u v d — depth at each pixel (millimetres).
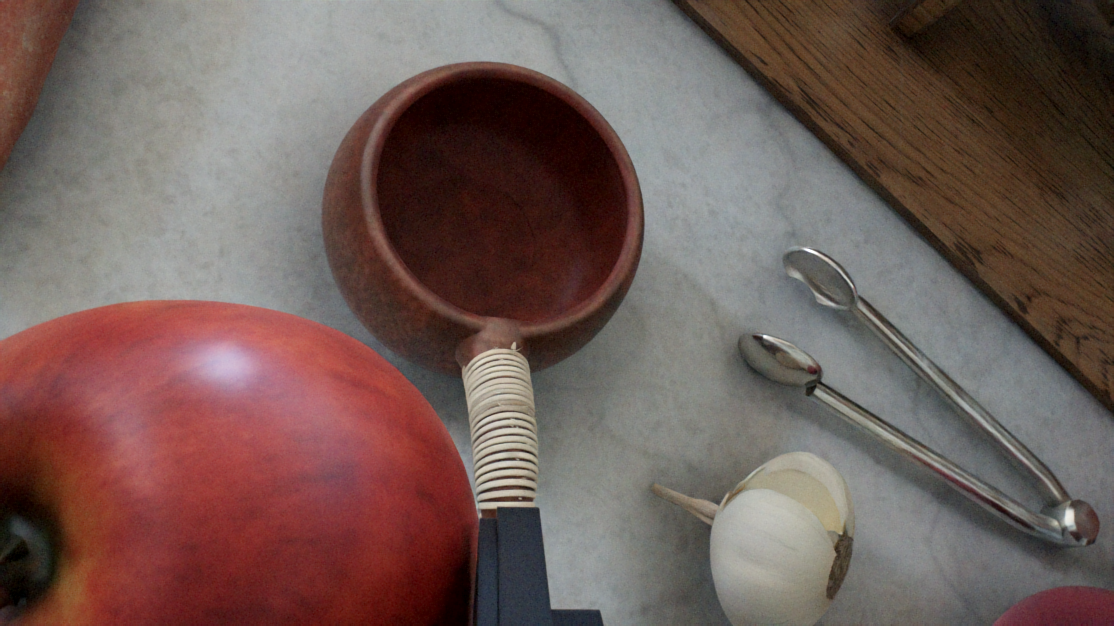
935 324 448
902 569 399
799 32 461
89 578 105
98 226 330
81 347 118
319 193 362
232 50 368
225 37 369
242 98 363
